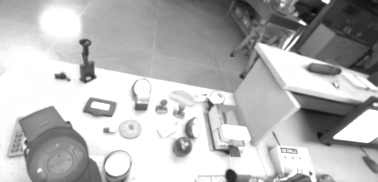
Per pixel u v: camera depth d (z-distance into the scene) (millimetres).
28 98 689
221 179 716
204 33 3570
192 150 766
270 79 846
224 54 3195
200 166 726
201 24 3865
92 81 851
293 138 1045
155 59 2392
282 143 983
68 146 272
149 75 2123
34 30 2017
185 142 706
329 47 3936
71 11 2542
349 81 980
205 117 926
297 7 7639
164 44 2748
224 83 2533
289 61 915
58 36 2079
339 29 4191
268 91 845
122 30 2633
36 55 1774
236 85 2600
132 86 866
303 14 7893
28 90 712
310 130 1158
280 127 1077
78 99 758
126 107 810
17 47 1766
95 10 2786
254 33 2682
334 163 1009
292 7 3319
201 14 4338
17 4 2248
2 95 665
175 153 730
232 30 4260
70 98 749
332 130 866
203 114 936
